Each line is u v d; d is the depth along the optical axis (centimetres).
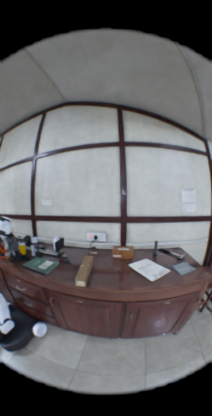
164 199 122.6
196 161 111.8
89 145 126.7
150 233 127.8
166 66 29.9
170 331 60.3
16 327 50.5
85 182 133.1
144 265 90.3
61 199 138.8
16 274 76.4
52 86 82.5
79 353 49.3
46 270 77.8
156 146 116.3
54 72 55.3
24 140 141.6
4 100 66.9
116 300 64.4
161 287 59.5
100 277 76.9
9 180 150.6
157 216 123.7
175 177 118.5
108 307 64.9
